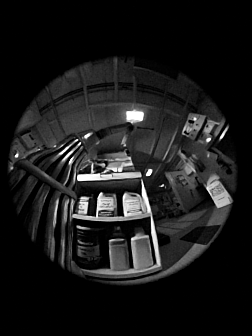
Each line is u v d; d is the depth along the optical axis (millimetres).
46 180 104
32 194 65
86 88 450
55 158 155
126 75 374
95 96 604
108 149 1502
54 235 58
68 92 412
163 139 1330
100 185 673
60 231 81
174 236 460
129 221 612
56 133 898
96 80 392
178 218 1172
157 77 345
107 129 515
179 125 979
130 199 519
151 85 480
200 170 877
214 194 459
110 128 518
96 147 1378
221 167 399
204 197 1379
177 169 2486
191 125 517
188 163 1276
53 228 67
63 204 139
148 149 1588
